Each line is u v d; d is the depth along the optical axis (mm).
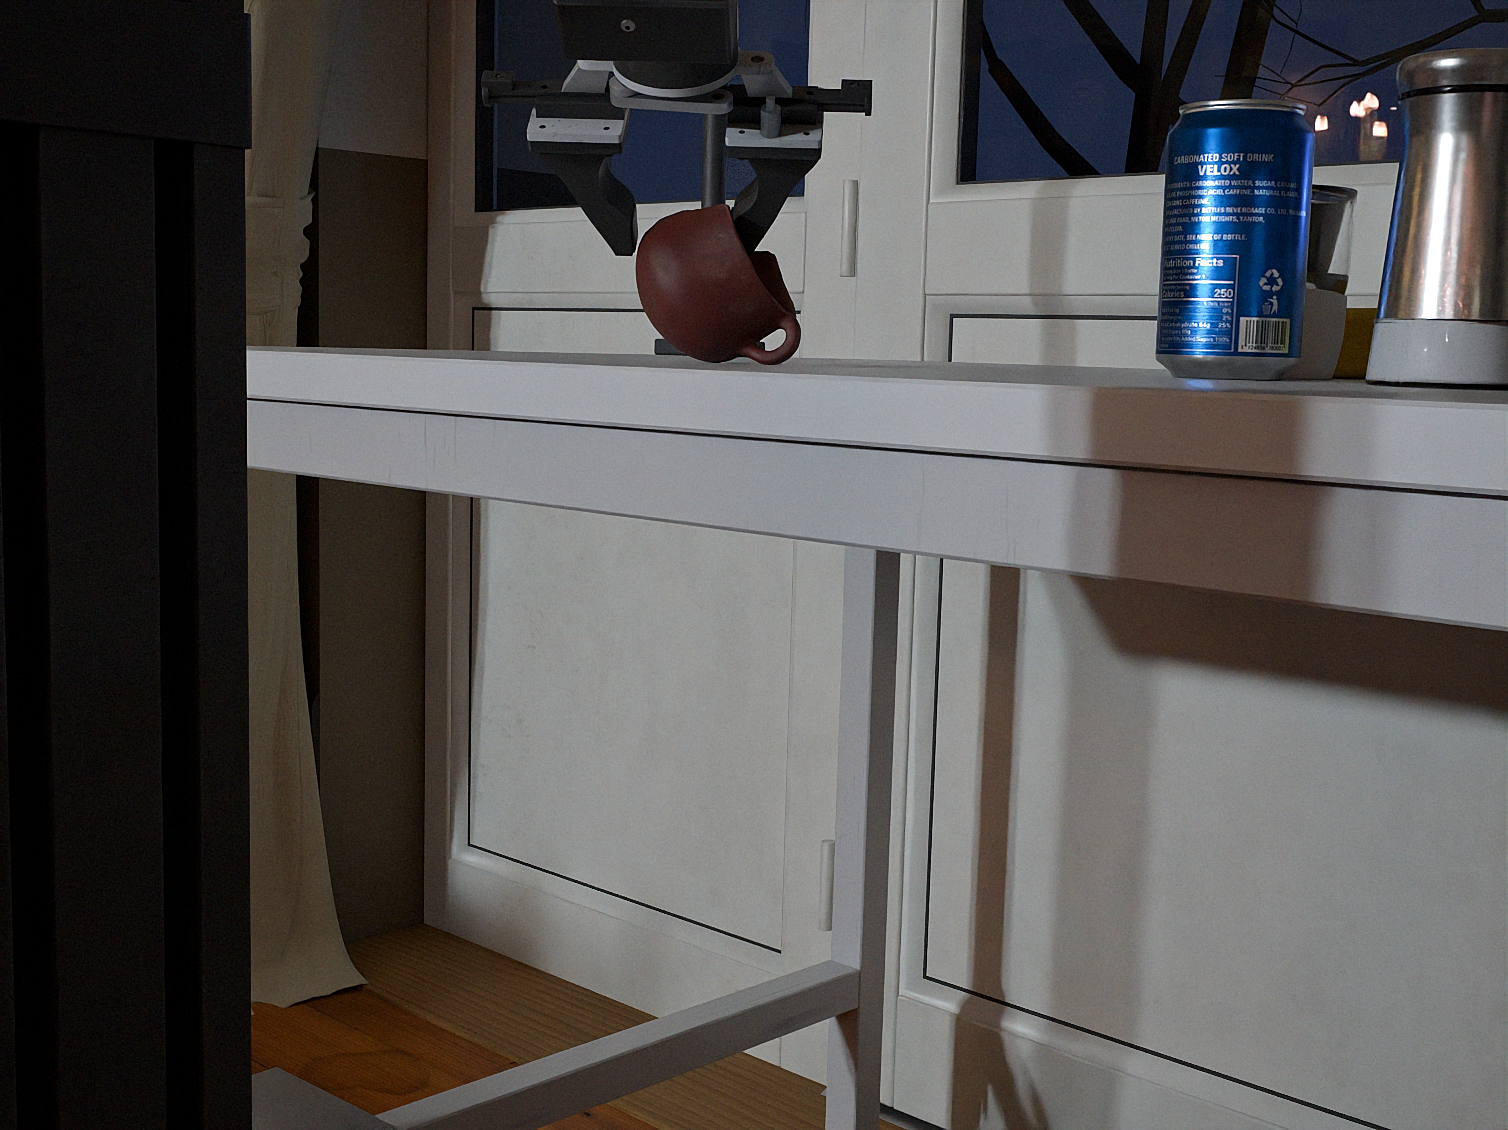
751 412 613
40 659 328
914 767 1687
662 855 1981
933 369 859
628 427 673
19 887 333
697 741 1929
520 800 2149
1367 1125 1410
